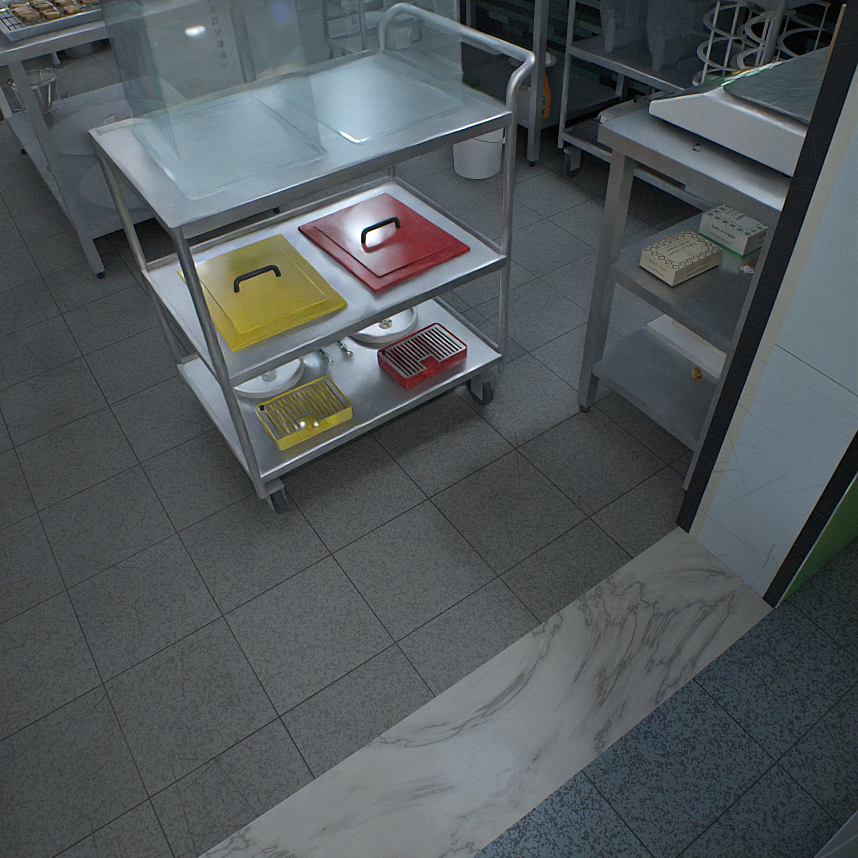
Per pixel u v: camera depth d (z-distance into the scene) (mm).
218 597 1734
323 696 1554
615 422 2094
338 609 1702
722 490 1635
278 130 1509
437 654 1614
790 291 1253
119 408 2210
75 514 1925
